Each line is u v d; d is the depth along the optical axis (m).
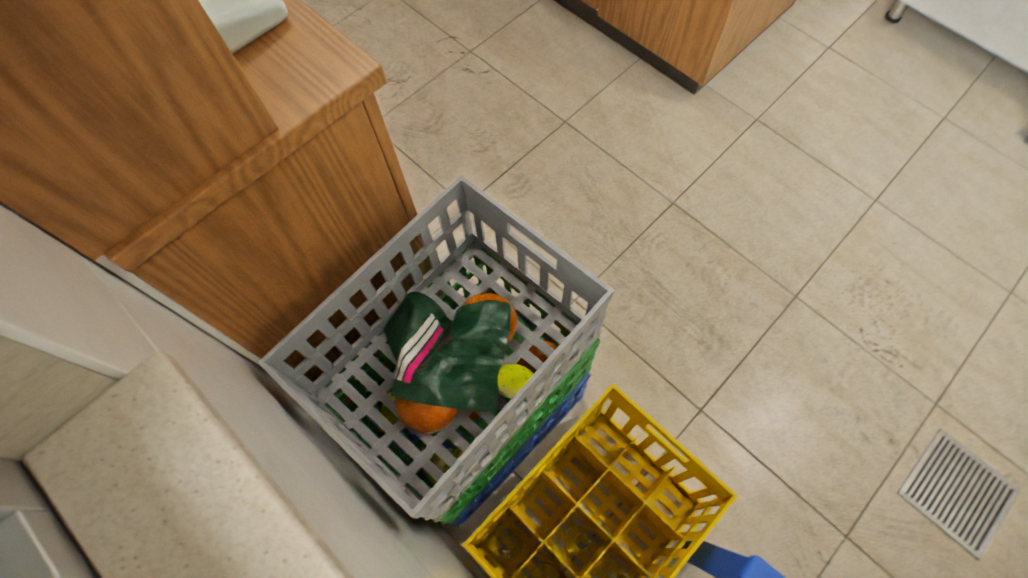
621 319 1.441
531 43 1.811
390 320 0.988
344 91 0.632
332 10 1.873
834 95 1.725
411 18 1.857
